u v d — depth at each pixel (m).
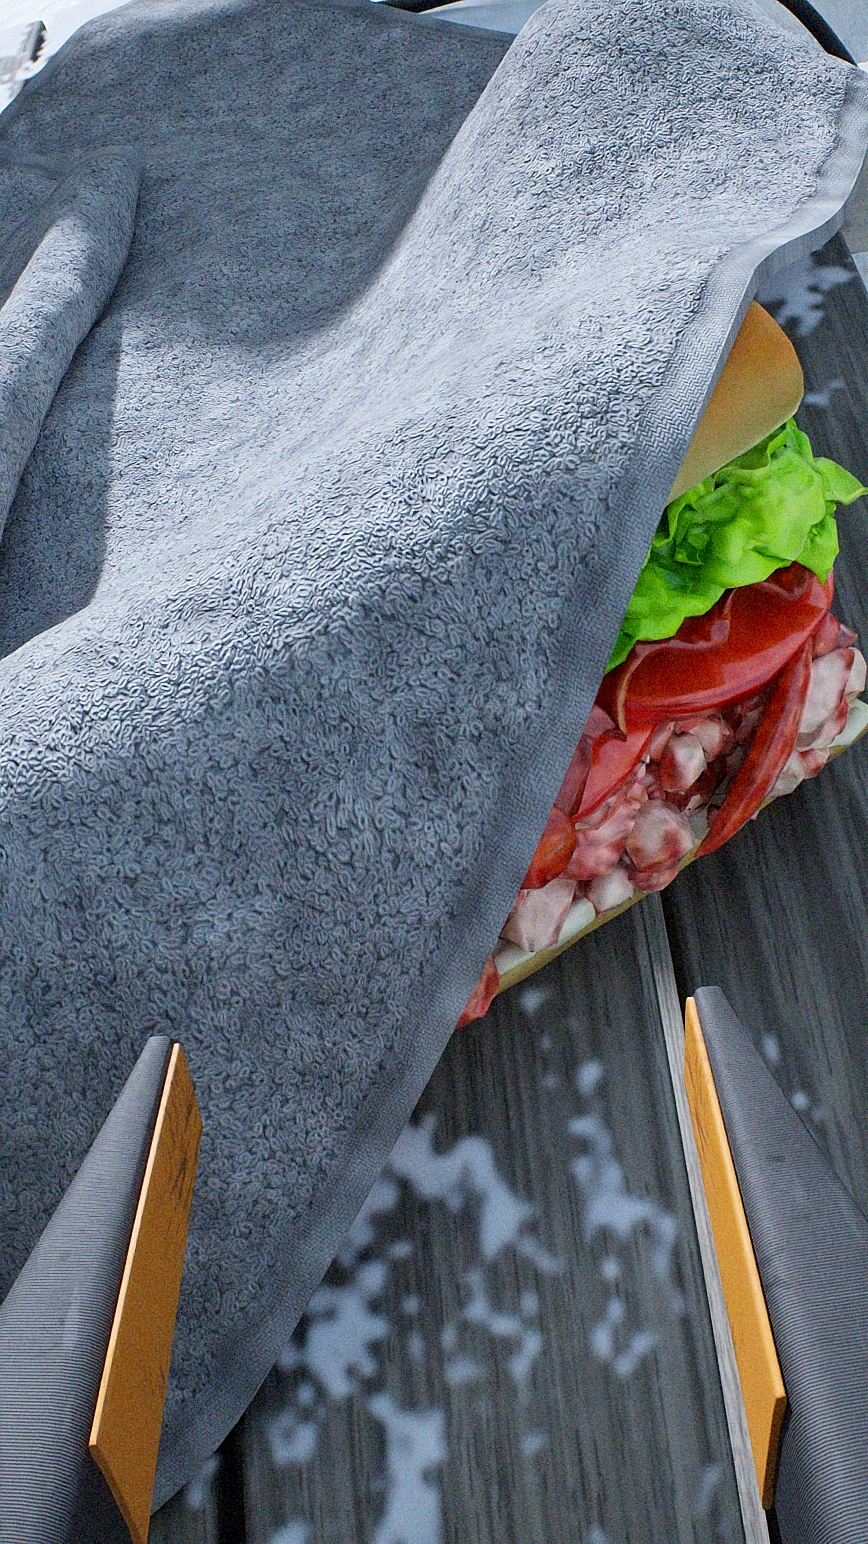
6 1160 0.189
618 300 0.217
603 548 0.195
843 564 0.284
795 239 0.224
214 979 0.190
